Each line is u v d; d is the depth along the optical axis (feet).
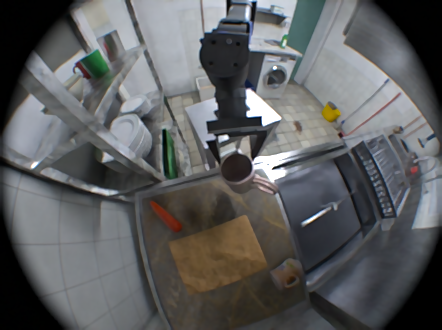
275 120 1.808
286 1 2.322
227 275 1.021
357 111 4.374
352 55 3.104
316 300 0.832
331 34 3.388
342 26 2.509
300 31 4.161
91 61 0.593
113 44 0.853
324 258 1.356
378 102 2.999
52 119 0.590
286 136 5.326
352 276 0.745
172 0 1.990
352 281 0.681
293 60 4.149
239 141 3.734
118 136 1.308
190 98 6.341
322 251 1.407
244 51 0.318
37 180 0.433
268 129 2.115
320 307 0.744
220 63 0.345
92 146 1.314
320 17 3.000
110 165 1.223
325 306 0.666
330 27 3.115
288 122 5.712
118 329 0.506
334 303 0.573
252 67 5.184
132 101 1.828
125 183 1.466
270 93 6.071
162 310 0.779
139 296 1.184
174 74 5.215
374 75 2.593
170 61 4.487
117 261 1.187
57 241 0.493
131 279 1.251
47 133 0.500
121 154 0.776
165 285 0.941
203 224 1.240
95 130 0.510
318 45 4.413
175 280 0.977
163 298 0.869
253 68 5.140
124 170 1.402
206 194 1.371
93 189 1.132
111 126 1.359
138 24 0.962
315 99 6.935
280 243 1.153
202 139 1.628
